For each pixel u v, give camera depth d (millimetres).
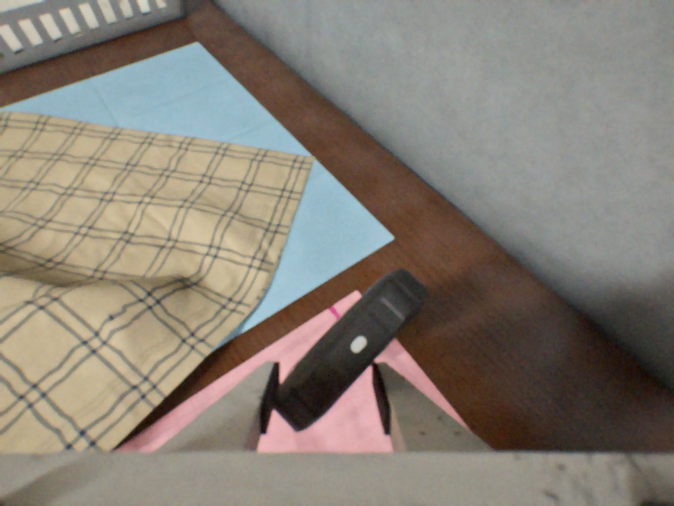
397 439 102
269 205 371
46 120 441
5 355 237
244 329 302
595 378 277
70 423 229
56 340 245
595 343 292
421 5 303
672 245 237
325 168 401
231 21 579
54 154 416
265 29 538
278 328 303
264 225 356
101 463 51
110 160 410
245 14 567
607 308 298
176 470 50
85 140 428
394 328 119
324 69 463
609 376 278
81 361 245
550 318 304
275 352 291
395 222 360
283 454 54
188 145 421
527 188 304
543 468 51
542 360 285
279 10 482
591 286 300
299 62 504
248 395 116
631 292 275
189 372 265
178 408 269
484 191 344
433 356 288
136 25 557
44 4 484
